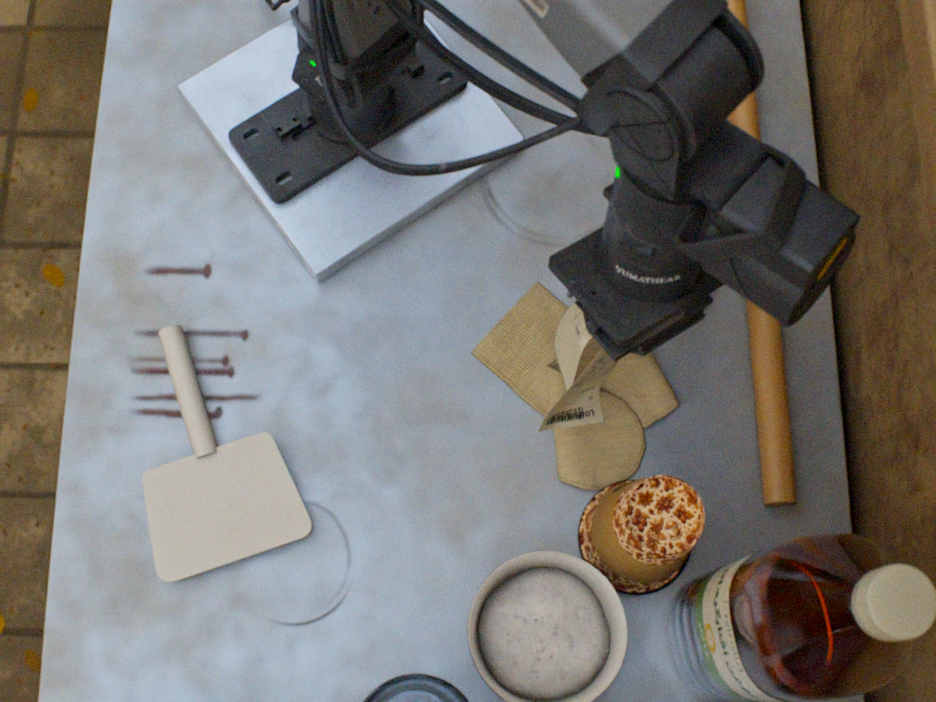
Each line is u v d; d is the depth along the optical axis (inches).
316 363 34.69
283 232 35.15
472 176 36.14
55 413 67.39
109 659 31.91
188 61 37.45
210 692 31.79
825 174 37.74
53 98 73.22
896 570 21.36
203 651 32.10
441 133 36.32
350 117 34.20
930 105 15.21
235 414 34.12
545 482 33.97
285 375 34.53
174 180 36.20
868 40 34.06
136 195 35.99
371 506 33.52
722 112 21.17
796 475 34.38
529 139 23.14
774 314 23.46
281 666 32.09
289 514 32.78
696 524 29.44
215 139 35.94
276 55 36.86
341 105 31.94
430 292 35.51
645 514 29.46
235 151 35.81
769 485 33.44
